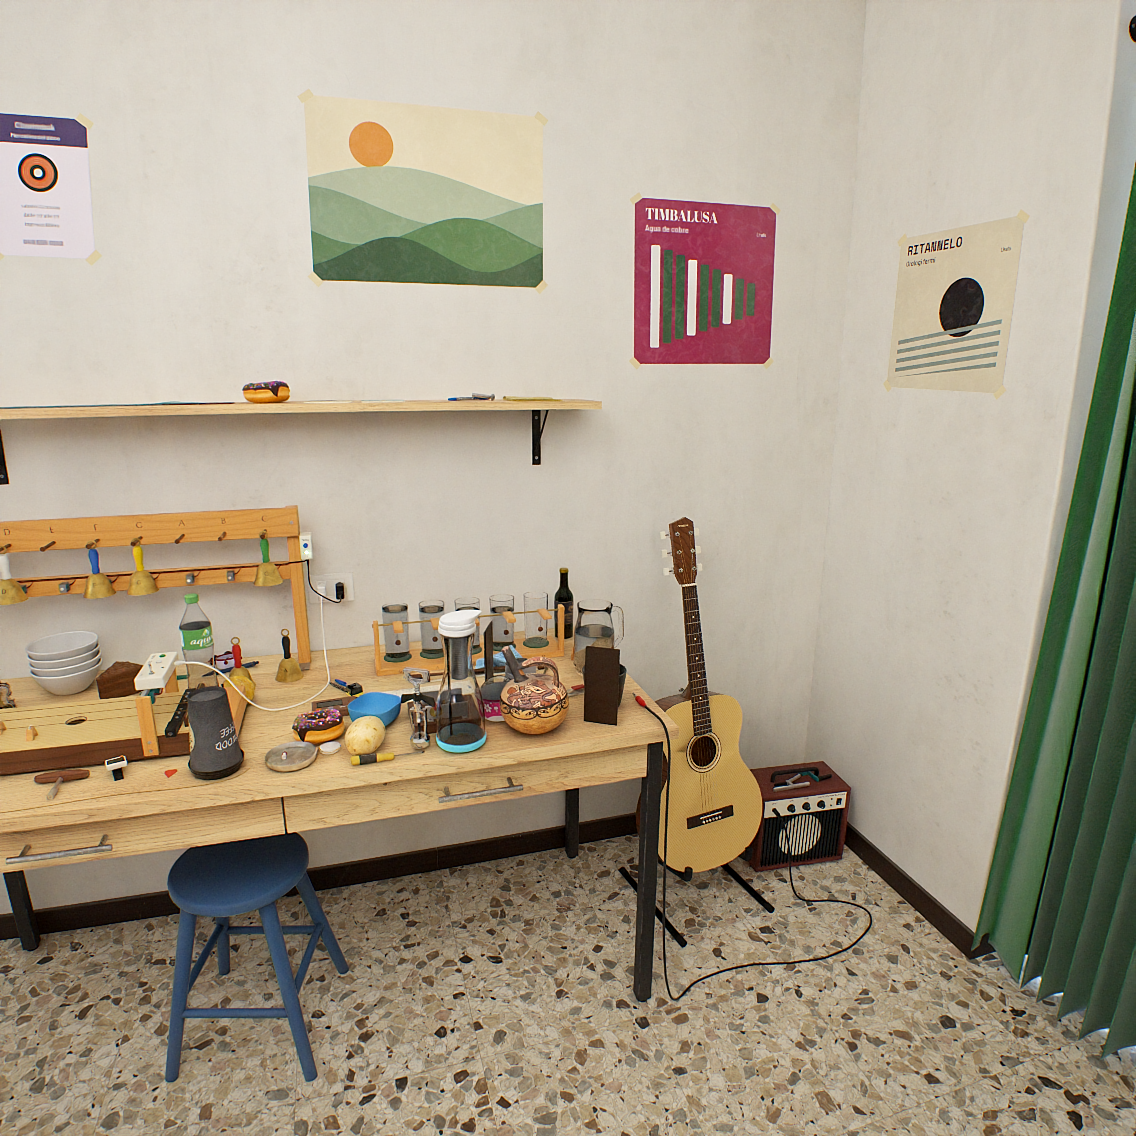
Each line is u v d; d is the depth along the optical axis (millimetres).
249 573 1774
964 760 1863
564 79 1801
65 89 1500
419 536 1972
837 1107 1467
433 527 1977
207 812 1308
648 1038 1640
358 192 1725
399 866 2178
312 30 1613
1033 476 1616
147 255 1625
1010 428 1665
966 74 1687
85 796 1246
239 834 1336
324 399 1817
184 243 1642
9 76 1463
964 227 1740
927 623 1962
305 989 1763
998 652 1741
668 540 2200
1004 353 1663
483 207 1818
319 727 1422
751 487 2242
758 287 2091
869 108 2015
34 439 1643
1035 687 1662
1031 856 1691
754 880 2181
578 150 1854
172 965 1821
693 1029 1664
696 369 2096
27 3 1440
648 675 2292
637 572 2194
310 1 1597
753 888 2121
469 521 2003
